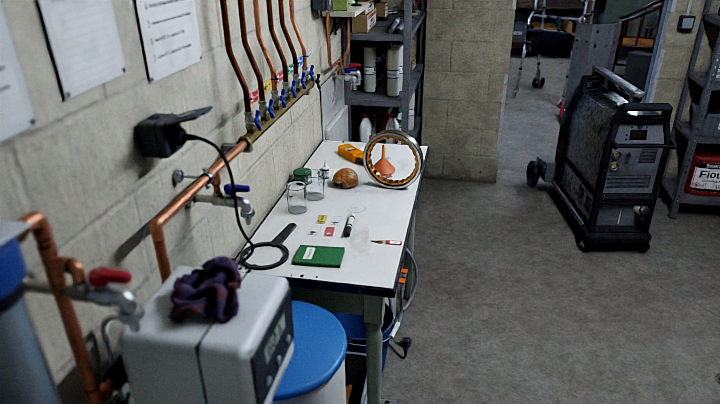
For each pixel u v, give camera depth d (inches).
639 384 86.90
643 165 112.90
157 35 44.77
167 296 37.32
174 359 33.57
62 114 35.35
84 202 38.04
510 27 135.92
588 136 120.91
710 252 121.30
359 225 70.52
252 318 35.10
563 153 136.25
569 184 132.74
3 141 30.99
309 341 53.93
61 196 35.82
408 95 110.57
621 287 110.08
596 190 115.63
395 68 112.31
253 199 68.94
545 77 261.46
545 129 195.30
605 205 117.53
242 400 34.04
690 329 98.47
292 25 73.34
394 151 93.52
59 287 31.50
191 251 53.88
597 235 118.73
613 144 108.33
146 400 35.92
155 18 44.30
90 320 39.53
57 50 34.11
